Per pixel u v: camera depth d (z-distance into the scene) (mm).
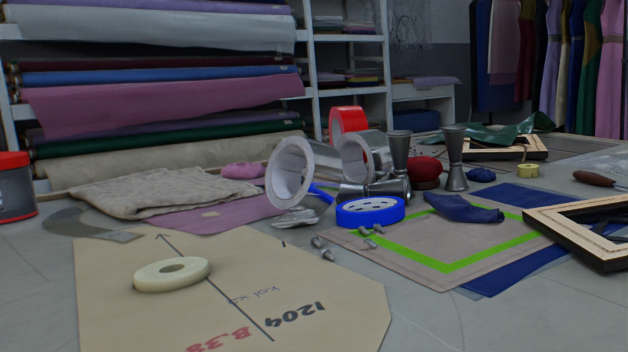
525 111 5231
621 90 4072
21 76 2683
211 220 779
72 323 490
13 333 473
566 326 477
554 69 4334
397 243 680
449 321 487
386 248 663
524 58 4521
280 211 825
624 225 744
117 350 443
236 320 490
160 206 822
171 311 508
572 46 4143
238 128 3435
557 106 4243
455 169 933
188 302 526
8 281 581
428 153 1266
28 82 2655
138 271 571
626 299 527
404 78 4408
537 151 1160
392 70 4754
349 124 1077
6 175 768
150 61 3081
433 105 4999
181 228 744
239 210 829
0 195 765
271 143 3503
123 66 2985
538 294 539
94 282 573
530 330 471
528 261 621
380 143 906
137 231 734
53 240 707
